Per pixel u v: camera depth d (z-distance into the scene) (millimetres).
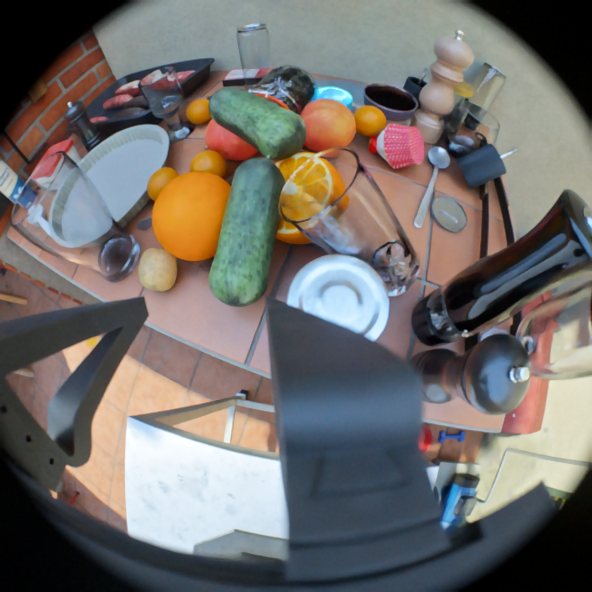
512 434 735
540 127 306
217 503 266
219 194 231
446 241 300
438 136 343
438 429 967
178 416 430
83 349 1113
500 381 113
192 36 374
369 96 333
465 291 166
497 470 706
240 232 211
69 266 307
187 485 274
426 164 345
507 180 500
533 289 109
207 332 271
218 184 234
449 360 183
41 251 324
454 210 309
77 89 383
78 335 61
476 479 697
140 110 372
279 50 407
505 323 263
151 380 1069
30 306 1207
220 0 272
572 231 67
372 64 387
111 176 360
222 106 226
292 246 304
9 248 386
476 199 324
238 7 294
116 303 81
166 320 276
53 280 596
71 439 51
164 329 273
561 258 80
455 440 941
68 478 839
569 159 312
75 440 51
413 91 335
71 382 63
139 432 297
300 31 348
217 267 217
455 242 300
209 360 1100
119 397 1037
